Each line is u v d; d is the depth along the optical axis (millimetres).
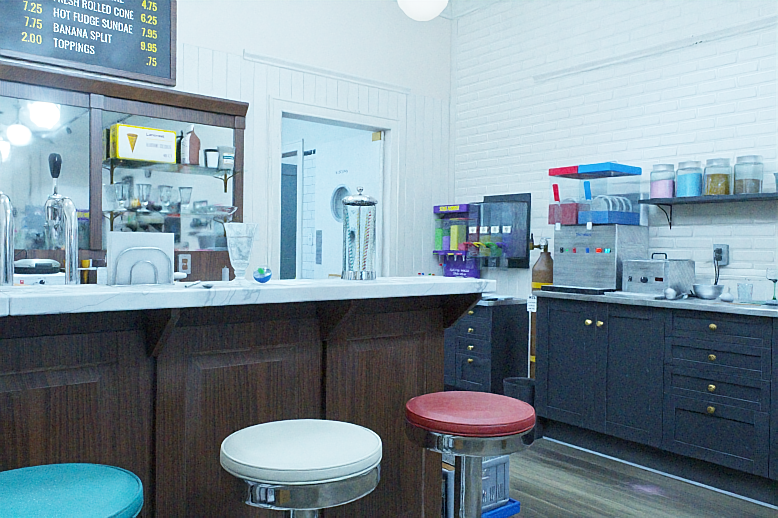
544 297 3793
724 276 3512
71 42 3407
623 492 3036
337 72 4476
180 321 1634
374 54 4711
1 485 1094
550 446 3722
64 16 3382
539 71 4501
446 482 2344
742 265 3444
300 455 1277
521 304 4514
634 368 3350
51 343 1428
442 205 4993
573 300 3634
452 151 5184
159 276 1539
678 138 3718
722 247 3481
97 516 999
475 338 4441
